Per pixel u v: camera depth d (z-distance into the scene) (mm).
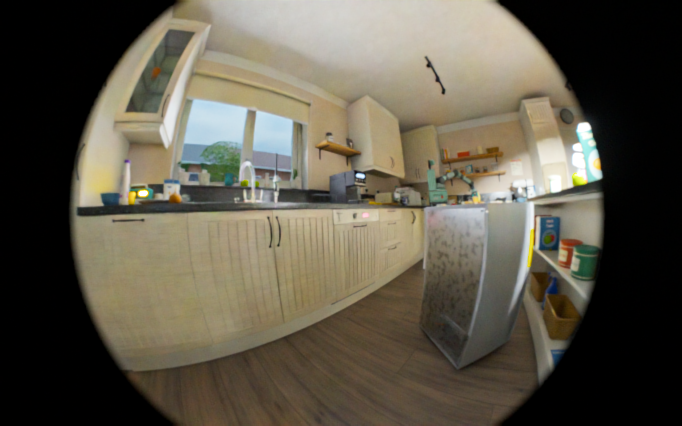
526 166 1702
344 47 1233
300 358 765
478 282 532
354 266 1363
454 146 2661
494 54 845
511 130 1799
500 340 527
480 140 2272
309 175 1801
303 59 1374
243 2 547
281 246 937
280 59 1325
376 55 1328
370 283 1518
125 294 339
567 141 1002
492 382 344
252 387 503
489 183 2249
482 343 515
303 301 1018
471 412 252
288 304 943
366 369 671
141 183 728
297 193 1680
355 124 2164
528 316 623
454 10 560
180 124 953
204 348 606
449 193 2825
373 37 1082
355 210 1383
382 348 827
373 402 453
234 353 719
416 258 2517
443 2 521
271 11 713
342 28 987
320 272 1123
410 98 2078
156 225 494
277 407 415
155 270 471
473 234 586
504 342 531
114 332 234
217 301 664
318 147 1843
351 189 1697
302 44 1159
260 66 1327
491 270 508
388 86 1861
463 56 1061
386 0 645
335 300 1210
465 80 1430
